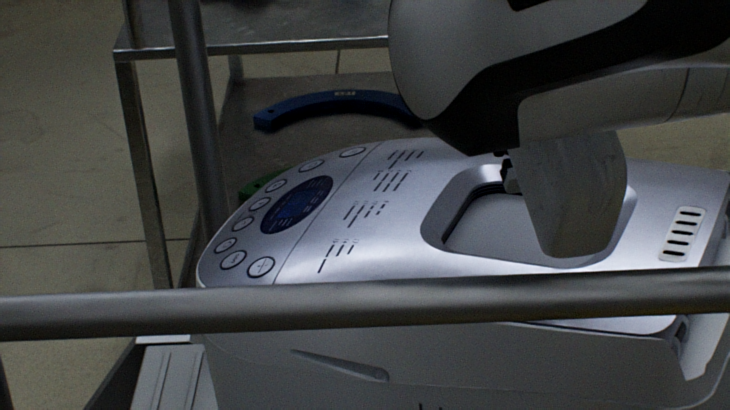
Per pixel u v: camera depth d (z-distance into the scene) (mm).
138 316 705
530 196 886
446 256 1044
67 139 3968
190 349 1469
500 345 999
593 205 834
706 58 540
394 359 1033
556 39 590
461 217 1115
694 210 1066
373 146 1213
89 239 3551
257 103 3625
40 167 3854
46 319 708
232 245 1131
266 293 703
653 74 680
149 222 2677
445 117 681
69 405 3037
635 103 689
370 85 3660
